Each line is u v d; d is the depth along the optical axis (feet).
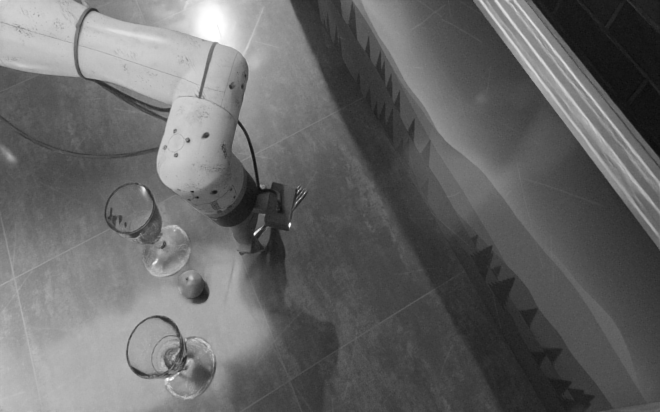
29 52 2.469
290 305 3.290
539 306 2.592
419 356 3.150
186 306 3.306
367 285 3.328
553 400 2.874
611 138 1.581
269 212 2.837
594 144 1.644
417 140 3.231
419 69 2.808
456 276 3.338
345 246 3.435
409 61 2.889
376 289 3.316
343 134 3.775
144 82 2.540
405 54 2.903
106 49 2.496
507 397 3.050
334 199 3.572
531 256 2.467
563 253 2.201
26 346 3.237
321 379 3.112
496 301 3.072
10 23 2.408
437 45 2.516
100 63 2.521
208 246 3.460
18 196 3.641
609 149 1.571
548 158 2.035
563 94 1.665
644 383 2.032
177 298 3.328
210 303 3.309
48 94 3.972
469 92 2.404
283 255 3.421
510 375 3.097
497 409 3.026
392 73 3.190
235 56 2.603
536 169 2.141
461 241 3.209
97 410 3.080
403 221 3.495
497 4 1.803
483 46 2.152
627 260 1.837
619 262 1.882
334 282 3.341
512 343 3.098
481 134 2.451
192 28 4.193
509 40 1.818
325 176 3.644
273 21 4.204
